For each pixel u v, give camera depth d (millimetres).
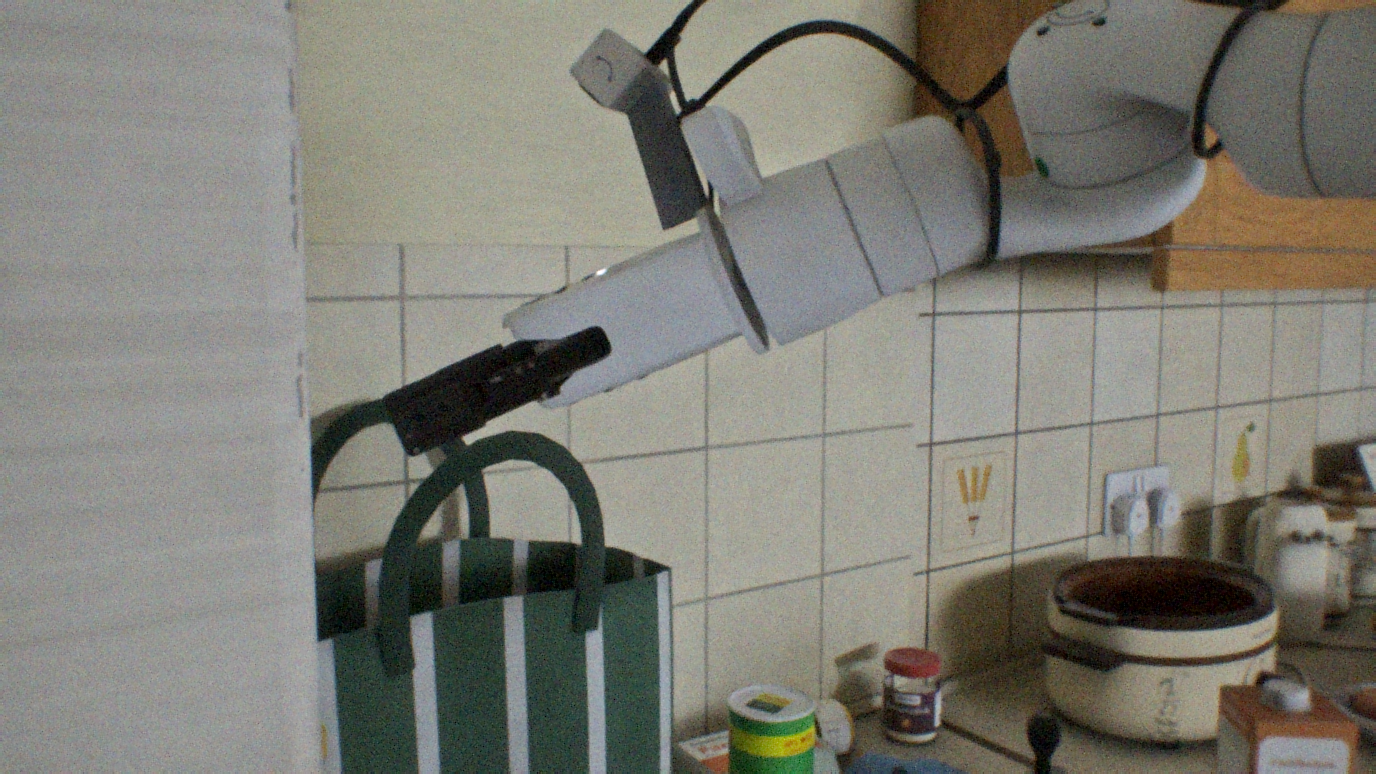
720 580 1126
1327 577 1555
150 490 222
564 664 783
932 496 1295
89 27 209
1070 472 1442
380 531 917
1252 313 1666
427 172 924
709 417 1101
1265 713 800
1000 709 1276
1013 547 1389
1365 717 1188
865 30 511
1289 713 799
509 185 968
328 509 891
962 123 513
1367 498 1651
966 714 1262
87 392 214
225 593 232
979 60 1156
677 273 470
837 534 1214
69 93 208
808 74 1149
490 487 971
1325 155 391
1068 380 1423
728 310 475
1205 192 1013
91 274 213
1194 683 1144
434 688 722
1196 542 1629
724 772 963
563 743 785
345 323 886
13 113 203
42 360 209
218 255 226
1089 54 436
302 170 866
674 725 1108
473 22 936
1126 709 1157
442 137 929
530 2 964
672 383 1073
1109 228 471
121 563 220
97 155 211
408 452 512
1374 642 1501
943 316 1281
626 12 1020
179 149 220
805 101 1150
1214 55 409
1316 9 1104
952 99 504
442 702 726
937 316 1276
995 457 1354
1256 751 790
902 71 1225
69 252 210
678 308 472
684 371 1079
